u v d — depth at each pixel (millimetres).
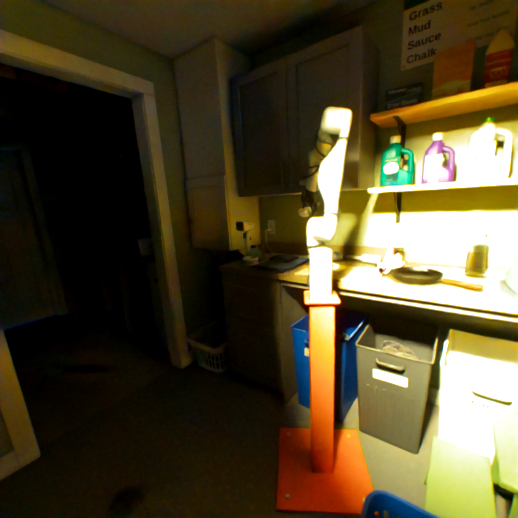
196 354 2219
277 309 1641
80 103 3270
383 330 1759
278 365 1739
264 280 1650
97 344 2751
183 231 2156
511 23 1200
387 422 1446
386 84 1522
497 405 1054
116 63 1645
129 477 1367
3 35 1236
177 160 2050
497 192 1351
